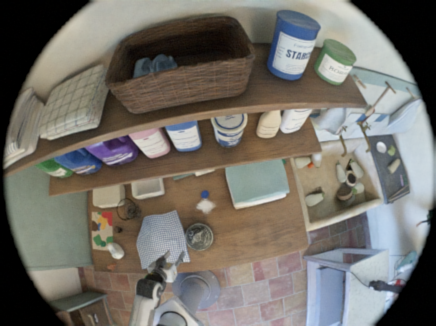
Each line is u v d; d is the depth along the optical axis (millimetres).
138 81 262
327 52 320
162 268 616
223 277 1702
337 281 1401
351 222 1807
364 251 1194
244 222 993
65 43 270
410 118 703
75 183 658
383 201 1031
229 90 338
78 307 1053
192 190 1051
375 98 702
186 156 678
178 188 1055
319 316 1296
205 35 356
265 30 392
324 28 365
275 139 691
